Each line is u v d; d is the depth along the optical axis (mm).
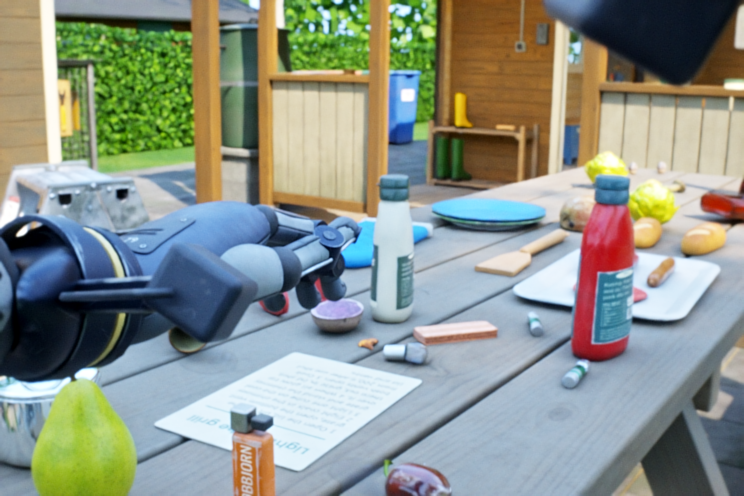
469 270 1218
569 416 713
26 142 4455
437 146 7081
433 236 1452
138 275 325
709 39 119
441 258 1289
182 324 238
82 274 296
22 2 4308
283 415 704
